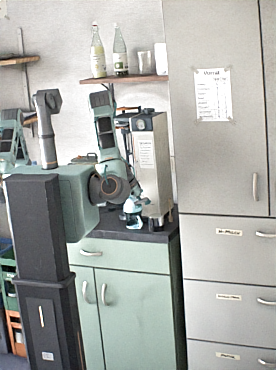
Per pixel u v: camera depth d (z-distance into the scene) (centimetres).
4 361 335.8
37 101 222.1
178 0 233.0
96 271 282.3
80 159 310.6
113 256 275.9
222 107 235.7
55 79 320.6
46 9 312.8
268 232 239.4
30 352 227.4
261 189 236.5
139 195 260.2
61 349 221.8
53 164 227.3
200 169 246.4
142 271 270.8
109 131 229.4
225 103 234.7
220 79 233.3
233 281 251.6
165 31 238.7
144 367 283.8
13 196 214.0
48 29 315.2
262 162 233.7
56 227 212.9
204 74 235.7
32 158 339.9
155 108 298.8
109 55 303.0
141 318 277.4
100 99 233.2
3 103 340.0
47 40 317.1
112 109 235.2
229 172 241.0
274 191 234.3
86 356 298.4
